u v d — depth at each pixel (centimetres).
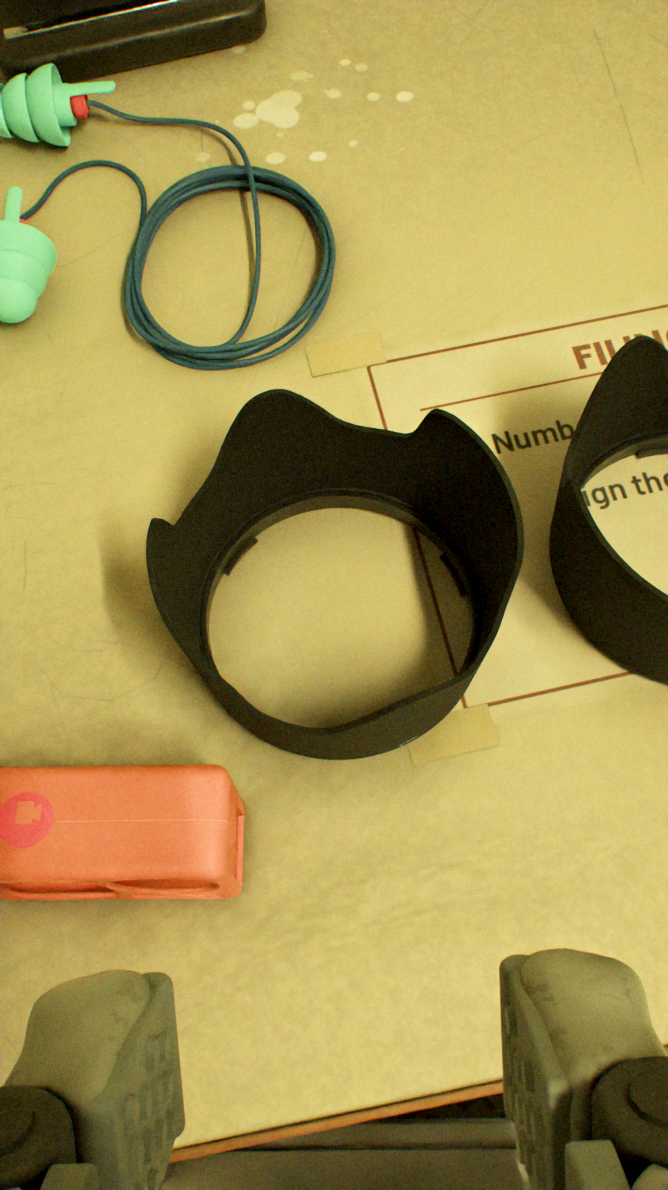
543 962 10.3
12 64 43.8
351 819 33.0
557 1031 9.3
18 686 34.9
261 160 43.5
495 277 41.0
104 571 36.4
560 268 41.1
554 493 37.3
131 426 38.7
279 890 32.2
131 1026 9.9
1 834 28.1
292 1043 30.5
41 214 42.6
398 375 39.3
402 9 46.8
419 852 32.6
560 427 38.3
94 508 37.4
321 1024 30.7
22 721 34.4
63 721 34.4
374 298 40.7
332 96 44.7
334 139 43.9
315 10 46.8
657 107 44.3
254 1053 30.4
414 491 35.1
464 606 35.7
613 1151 7.9
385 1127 85.2
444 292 40.8
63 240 42.1
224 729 34.2
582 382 39.0
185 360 39.4
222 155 43.6
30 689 34.8
